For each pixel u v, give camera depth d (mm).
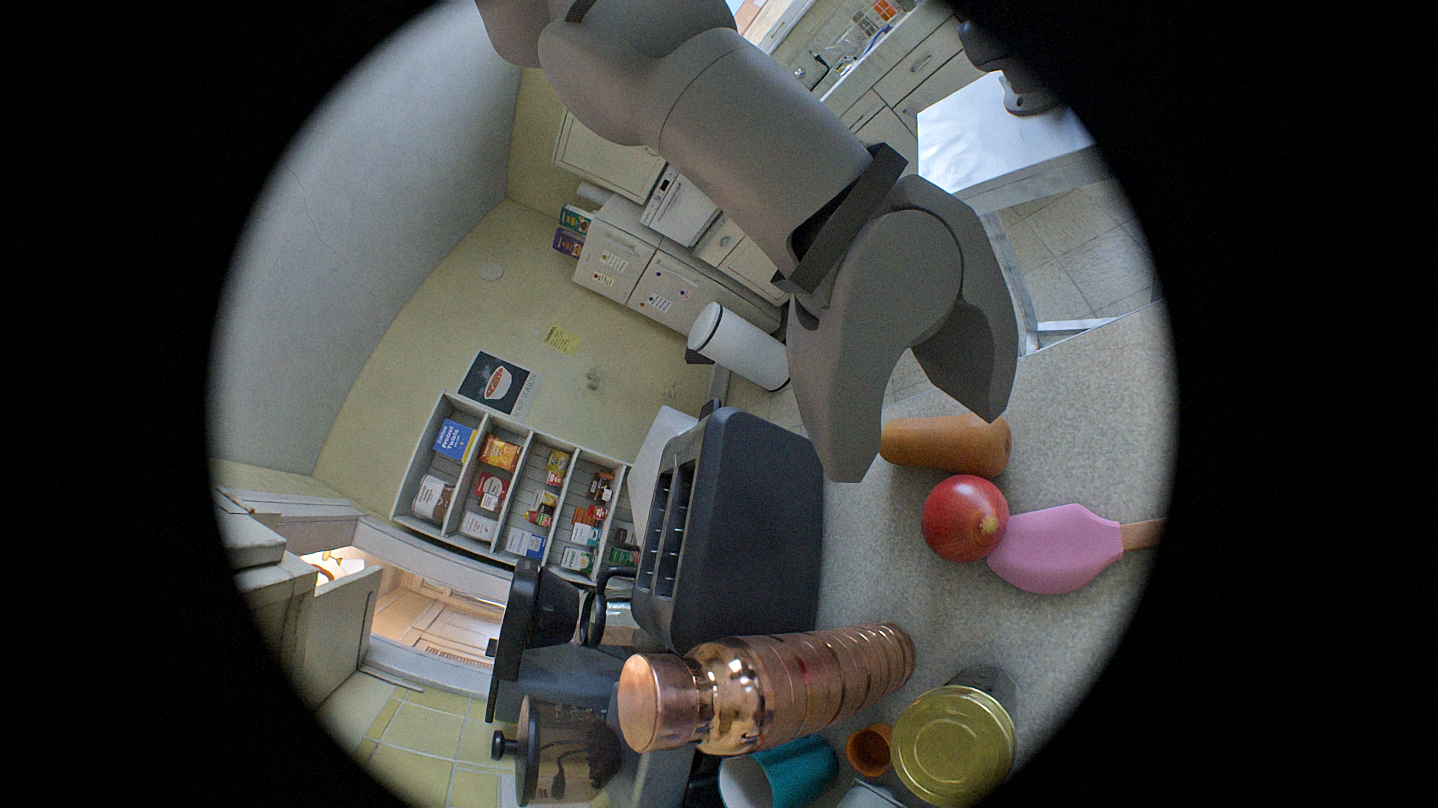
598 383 2193
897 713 154
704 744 97
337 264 809
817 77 1046
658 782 157
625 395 2276
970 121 223
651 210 1706
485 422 1457
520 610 306
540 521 1501
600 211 1731
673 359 2591
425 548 1054
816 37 829
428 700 265
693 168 95
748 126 72
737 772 175
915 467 259
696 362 1937
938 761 68
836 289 93
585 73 66
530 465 1794
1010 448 164
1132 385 88
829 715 115
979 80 197
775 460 319
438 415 1375
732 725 96
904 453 239
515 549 1393
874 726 154
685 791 164
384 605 1907
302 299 675
